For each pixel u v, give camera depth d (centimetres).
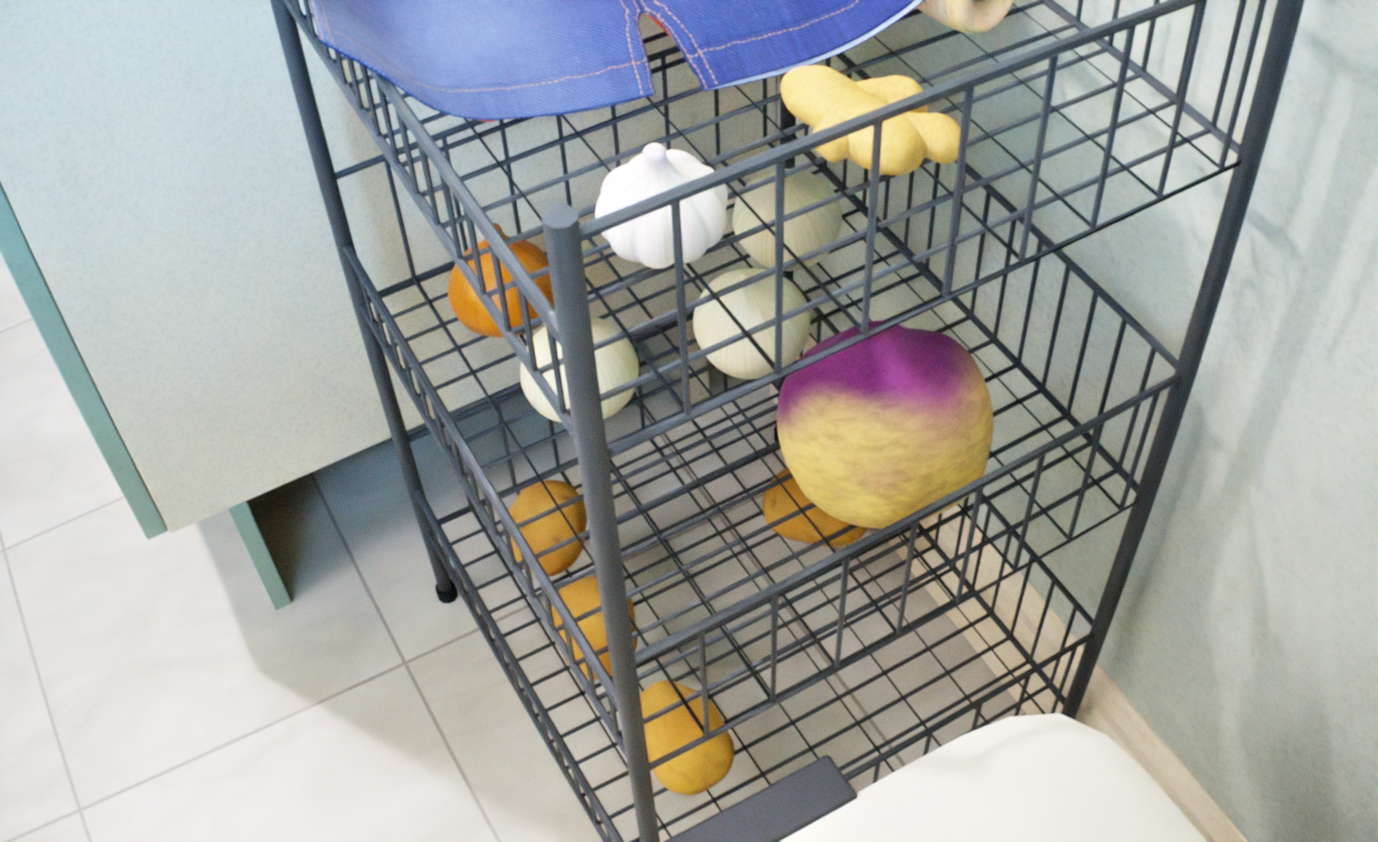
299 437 110.6
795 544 125.5
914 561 121.4
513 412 137.1
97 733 114.6
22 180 83.5
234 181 92.1
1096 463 92.1
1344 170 62.0
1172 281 77.4
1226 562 82.7
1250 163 63.1
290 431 109.7
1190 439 81.5
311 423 110.3
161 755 113.2
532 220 108.3
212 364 101.3
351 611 122.5
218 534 128.5
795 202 92.7
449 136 99.0
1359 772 77.4
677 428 134.9
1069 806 52.0
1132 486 83.3
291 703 116.4
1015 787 52.8
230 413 105.2
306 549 127.1
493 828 108.4
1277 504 76.2
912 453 74.1
